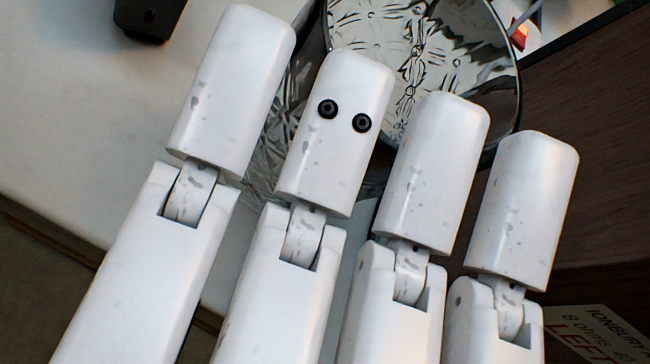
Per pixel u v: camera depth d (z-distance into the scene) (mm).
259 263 75
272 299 73
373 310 77
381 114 86
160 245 71
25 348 782
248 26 82
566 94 225
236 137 80
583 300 183
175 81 234
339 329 242
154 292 68
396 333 76
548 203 90
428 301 81
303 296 74
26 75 202
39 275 819
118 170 210
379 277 81
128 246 70
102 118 212
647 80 188
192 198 78
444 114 88
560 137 211
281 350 69
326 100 84
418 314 79
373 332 75
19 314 790
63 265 840
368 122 84
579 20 452
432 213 85
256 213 236
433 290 82
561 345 226
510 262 87
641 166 168
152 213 73
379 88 86
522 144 92
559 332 214
